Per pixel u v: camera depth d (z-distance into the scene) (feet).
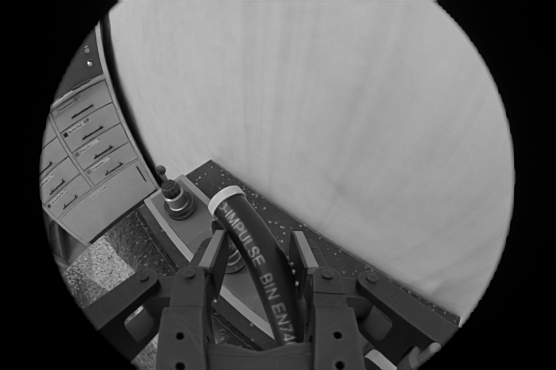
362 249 0.867
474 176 0.338
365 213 0.720
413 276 0.714
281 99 0.662
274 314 0.238
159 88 1.352
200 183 1.182
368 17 0.316
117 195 3.449
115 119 2.684
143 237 0.841
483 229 0.359
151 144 3.058
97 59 1.715
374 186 0.618
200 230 0.774
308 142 0.705
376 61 0.382
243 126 0.909
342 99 0.515
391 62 0.358
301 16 0.415
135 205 4.220
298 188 0.919
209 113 1.046
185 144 1.655
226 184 1.200
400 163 0.504
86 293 0.497
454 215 0.438
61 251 2.176
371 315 0.188
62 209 2.096
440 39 0.233
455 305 0.570
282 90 0.634
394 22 0.285
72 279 0.503
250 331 0.609
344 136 0.588
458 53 0.220
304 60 0.509
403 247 0.671
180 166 2.294
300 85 0.576
